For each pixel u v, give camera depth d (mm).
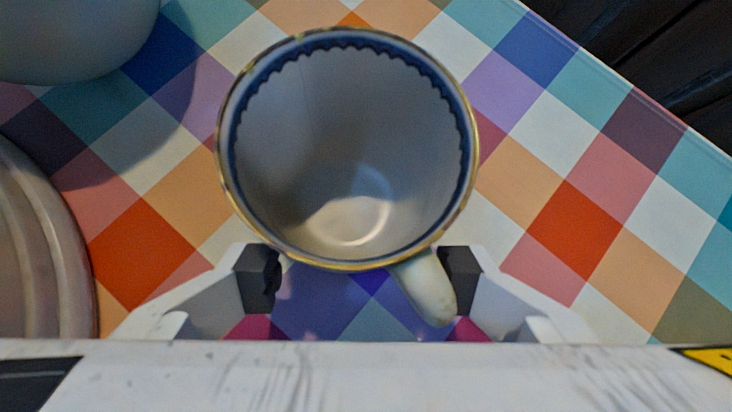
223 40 168
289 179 135
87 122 152
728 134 254
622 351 53
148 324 65
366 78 99
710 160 172
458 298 90
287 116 107
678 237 160
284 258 144
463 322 143
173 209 146
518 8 186
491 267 87
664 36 235
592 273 153
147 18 137
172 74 161
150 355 50
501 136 166
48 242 126
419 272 73
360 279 145
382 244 134
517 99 172
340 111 120
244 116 83
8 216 117
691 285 155
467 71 174
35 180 134
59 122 151
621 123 173
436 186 102
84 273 131
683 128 175
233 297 87
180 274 140
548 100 173
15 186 127
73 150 149
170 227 144
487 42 179
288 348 52
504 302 80
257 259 90
